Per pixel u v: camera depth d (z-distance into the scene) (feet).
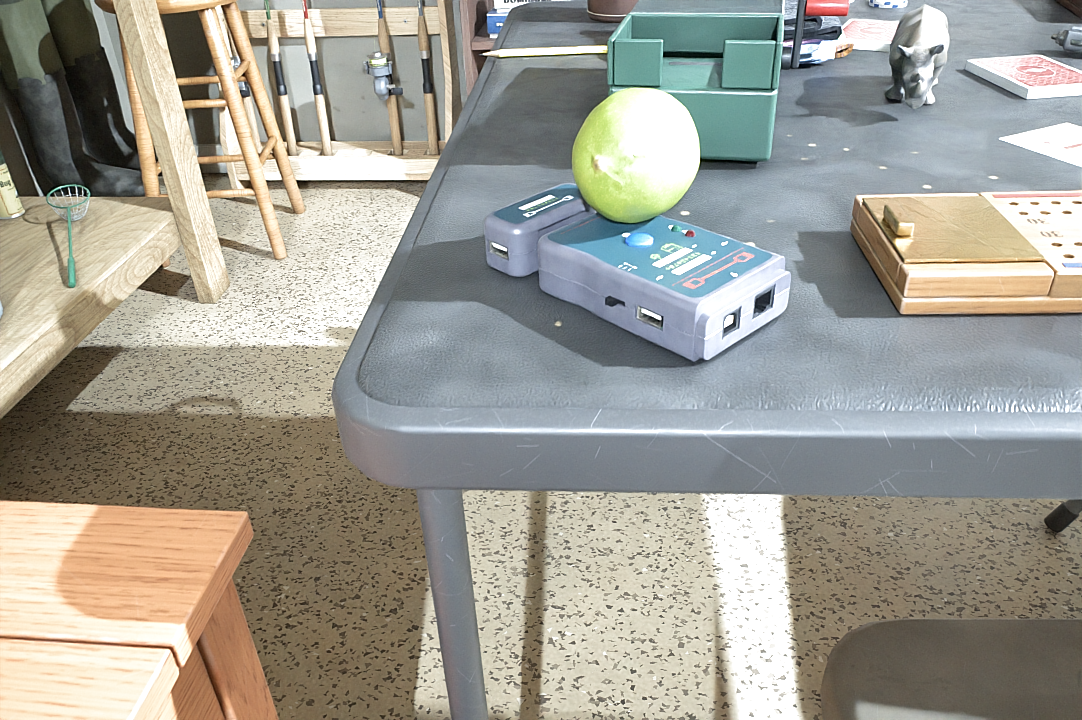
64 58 7.101
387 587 3.971
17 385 4.523
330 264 6.851
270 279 6.674
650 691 3.449
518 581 3.968
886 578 3.888
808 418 1.096
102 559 1.414
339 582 4.010
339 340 5.855
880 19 2.907
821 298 1.330
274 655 3.676
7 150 6.850
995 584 3.832
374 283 6.542
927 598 3.782
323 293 6.441
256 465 4.762
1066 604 3.722
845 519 4.213
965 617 3.687
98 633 1.285
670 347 1.211
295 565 4.113
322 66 8.075
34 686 1.210
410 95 8.134
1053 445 1.062
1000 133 1.917
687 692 3.438
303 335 5.933
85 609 1.325
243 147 6.519
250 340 5.907
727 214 1.611
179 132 5.827
